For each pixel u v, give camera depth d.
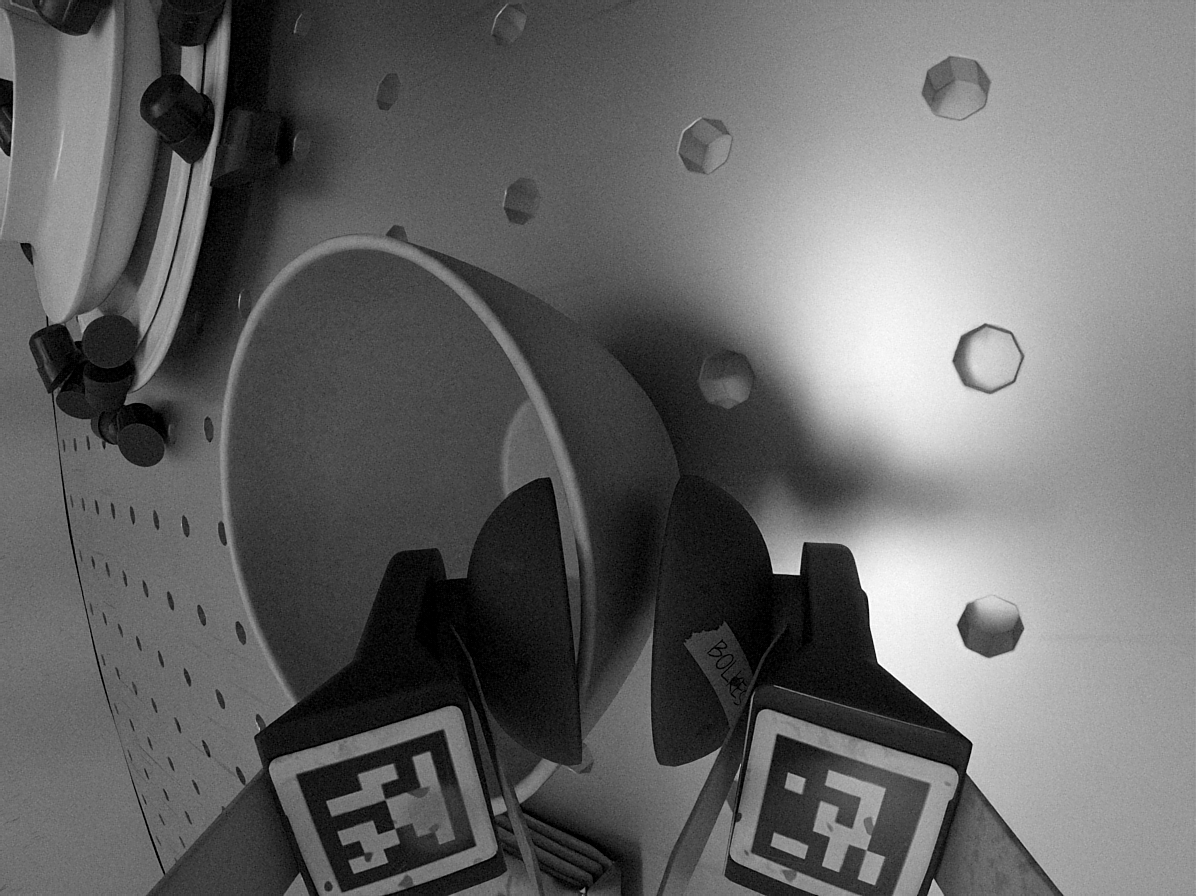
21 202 0.224
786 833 0.054
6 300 0.467
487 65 0.165
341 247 0.095
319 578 0.141
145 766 0.480
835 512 0.128
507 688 0.072
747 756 0.056
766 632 0.076
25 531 0.482
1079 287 0.098
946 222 0.109
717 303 0.137
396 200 0.190
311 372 0.132
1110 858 0.100
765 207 0.128
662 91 0.137
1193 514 0.090
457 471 0.165
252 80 0.237
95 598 0.483
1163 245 0.089
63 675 0.497
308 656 0.131
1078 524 0.102
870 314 0.119
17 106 0.204
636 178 0.144
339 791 0.051
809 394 0.128
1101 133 0.092
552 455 0.161
